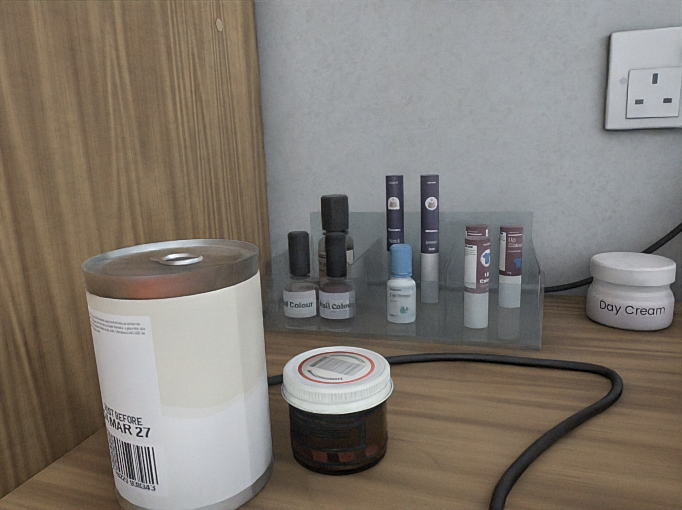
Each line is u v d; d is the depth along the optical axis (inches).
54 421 13.16
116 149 14.90
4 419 11.84
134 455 8.42
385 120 21.63
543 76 19.35
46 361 12.88
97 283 7.96
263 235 23.71
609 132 19.03
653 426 10.92
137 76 15.59
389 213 19.09
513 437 10.76
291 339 16.65
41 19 12.38
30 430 12.50
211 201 19.62
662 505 8.59
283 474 9.86
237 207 21.44
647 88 17.98
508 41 19.49
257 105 22.74
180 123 17.66
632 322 16.08
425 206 18.46
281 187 23.83
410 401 12.43
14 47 11.75
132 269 8.61
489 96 20.12
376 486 9.41
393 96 21.32
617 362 14.04
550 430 10.55
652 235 19.29
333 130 22.45
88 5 13.72
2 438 11.80
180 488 8.43
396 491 9.25
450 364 14.36
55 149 12.92
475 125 20.52
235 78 20.92
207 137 19.21
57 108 12.93
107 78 14.46
